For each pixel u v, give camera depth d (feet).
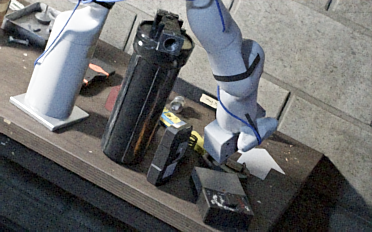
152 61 6.595
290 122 8.240
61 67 6.952
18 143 7.272
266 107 8.273
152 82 6.681
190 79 8.431
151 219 7.080
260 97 8.265
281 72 8.140
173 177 7.075
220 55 6.011
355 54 7.886
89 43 6.913
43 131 6.994
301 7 7.923
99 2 6.752
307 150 8.155
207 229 6.691
